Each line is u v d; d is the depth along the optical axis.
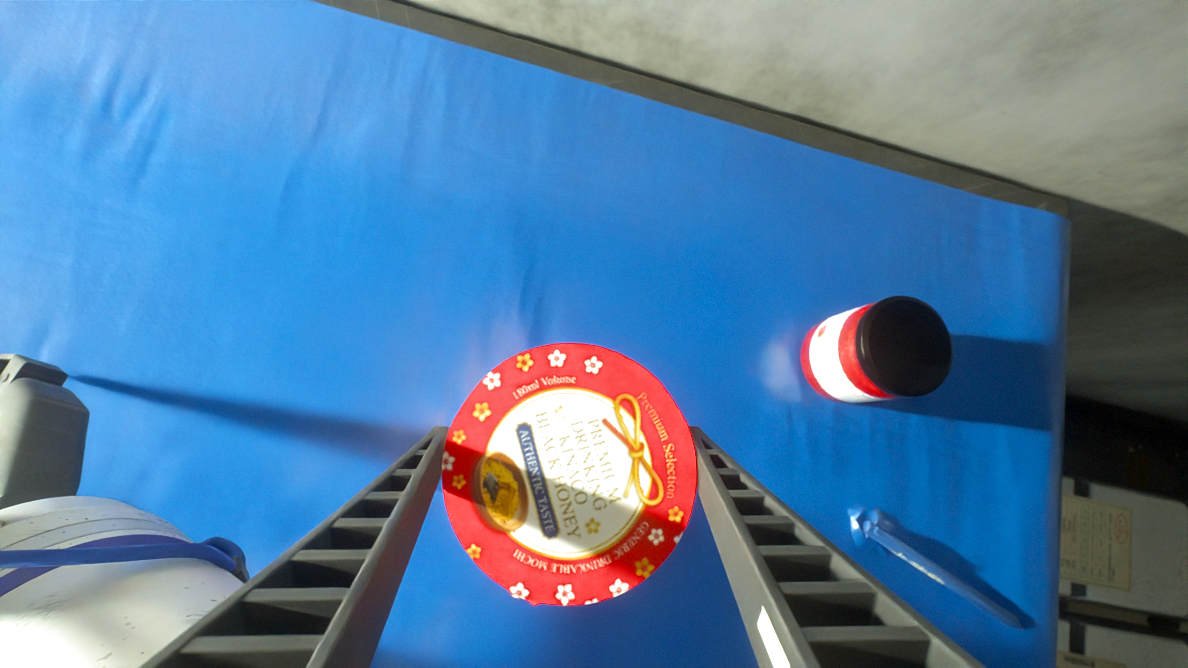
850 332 0.387
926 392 0.373
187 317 0.375
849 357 0.385
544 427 0.166
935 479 0.451
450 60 0.435
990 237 0.495
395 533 0.122
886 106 0.490
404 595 0.371
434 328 0.401
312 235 0.397
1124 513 1.073
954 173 0.501
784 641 0.096
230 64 0.405
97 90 0.387
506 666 0.375
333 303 0.392
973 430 0.463
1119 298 0.764
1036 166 0.530
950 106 0.475
